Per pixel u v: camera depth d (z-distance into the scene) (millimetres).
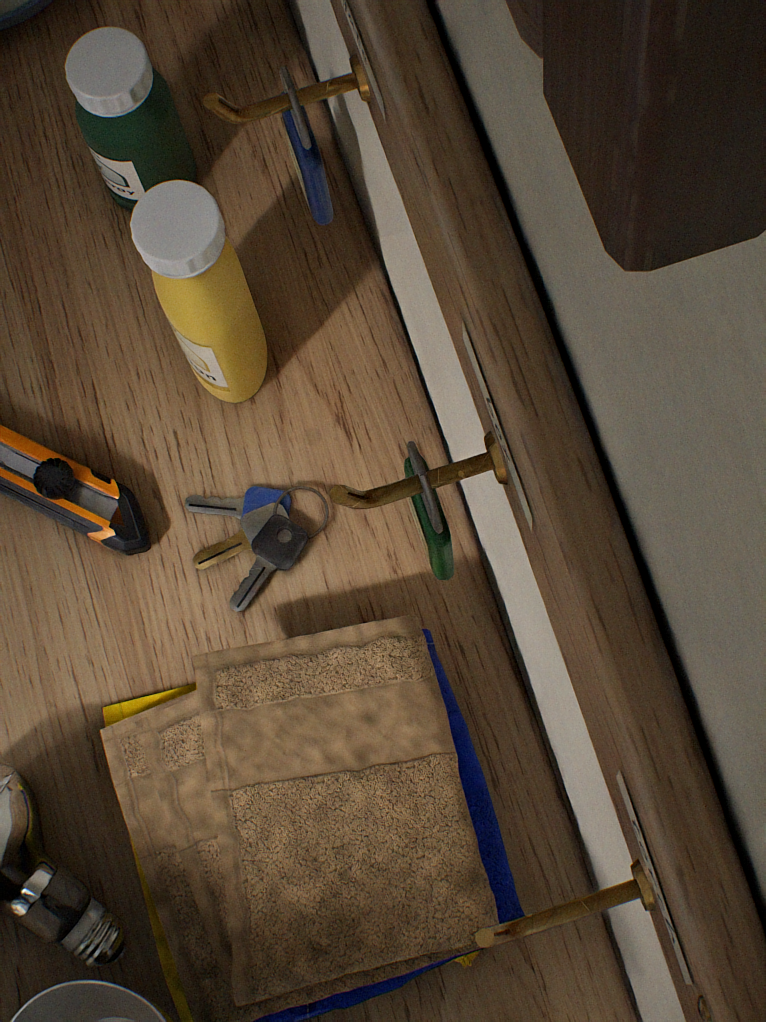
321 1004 841
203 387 953
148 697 911
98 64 857
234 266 855
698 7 120
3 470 934
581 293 387
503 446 452
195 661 878
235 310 854
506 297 431
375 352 952
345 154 988
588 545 416
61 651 925
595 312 377
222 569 930
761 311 246
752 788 371
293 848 850
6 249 978
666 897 414
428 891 838
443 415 901
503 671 910
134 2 1008
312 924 840
